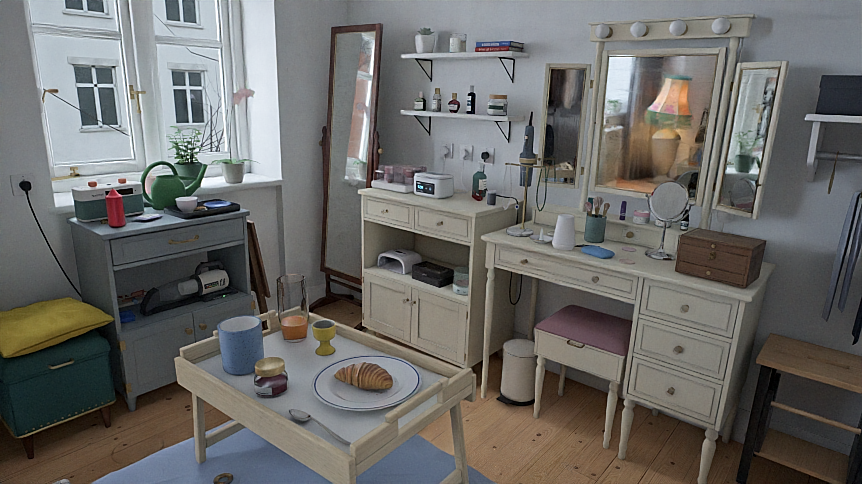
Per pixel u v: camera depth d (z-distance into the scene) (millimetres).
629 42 2172
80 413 2024
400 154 3087
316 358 1101
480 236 2368
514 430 2209
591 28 2162
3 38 1971
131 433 2111
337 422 885
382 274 2754
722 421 1794
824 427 1987
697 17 1909
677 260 1823
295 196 3121
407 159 3060
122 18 2555
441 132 2869
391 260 2932
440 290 2558
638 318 1898
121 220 2096
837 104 1605
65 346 1956
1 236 2084
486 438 2152
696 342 1778
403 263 2744
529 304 2718
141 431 2125
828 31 1765
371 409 890
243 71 3052
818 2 1767
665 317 1829
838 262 1716
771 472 2003
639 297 1872
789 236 1945
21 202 2112
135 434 2105
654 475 1969
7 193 2072
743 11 1905
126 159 2705
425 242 3052
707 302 1733
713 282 1748
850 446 1940
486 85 2637
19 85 2035
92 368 2026
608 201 2354
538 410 2286
